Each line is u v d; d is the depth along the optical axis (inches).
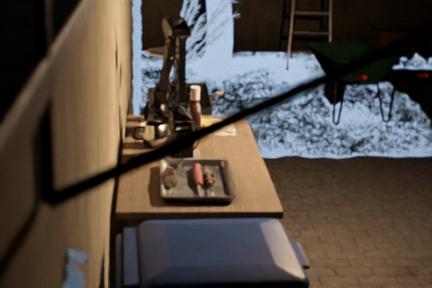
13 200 35.50
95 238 86.92
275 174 228.20
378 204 208.32
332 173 230.18
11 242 35.03
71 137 60.85
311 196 212.58
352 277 168.75
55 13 54.36
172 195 119.35
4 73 37.07
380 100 283.12
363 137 263.96
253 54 389.99
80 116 68.40
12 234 35.27
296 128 267.90
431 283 167.04
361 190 217.72
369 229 192.84
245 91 315.39
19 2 58.88
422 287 165.25
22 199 37.96
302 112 291.67
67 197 43.38
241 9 389.01
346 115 289.22
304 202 208.39
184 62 135.92
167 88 145.86
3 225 33.13
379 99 283.19
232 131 155.04
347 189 218.19
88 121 76.96
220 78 340.15
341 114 290.32
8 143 29.66
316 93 319.11
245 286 89.80
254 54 383.05
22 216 37.97
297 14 391.56
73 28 53.85
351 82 262.96
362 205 207.39
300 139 260.37
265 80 338.49
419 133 267.47
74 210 63.36
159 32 389.44
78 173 66.70
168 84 152.31
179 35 134.29
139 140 148.32
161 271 90.98
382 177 227.99
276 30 393.07
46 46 41.10
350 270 171.83
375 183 223.19
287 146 251.11
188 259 93.65
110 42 116.63
